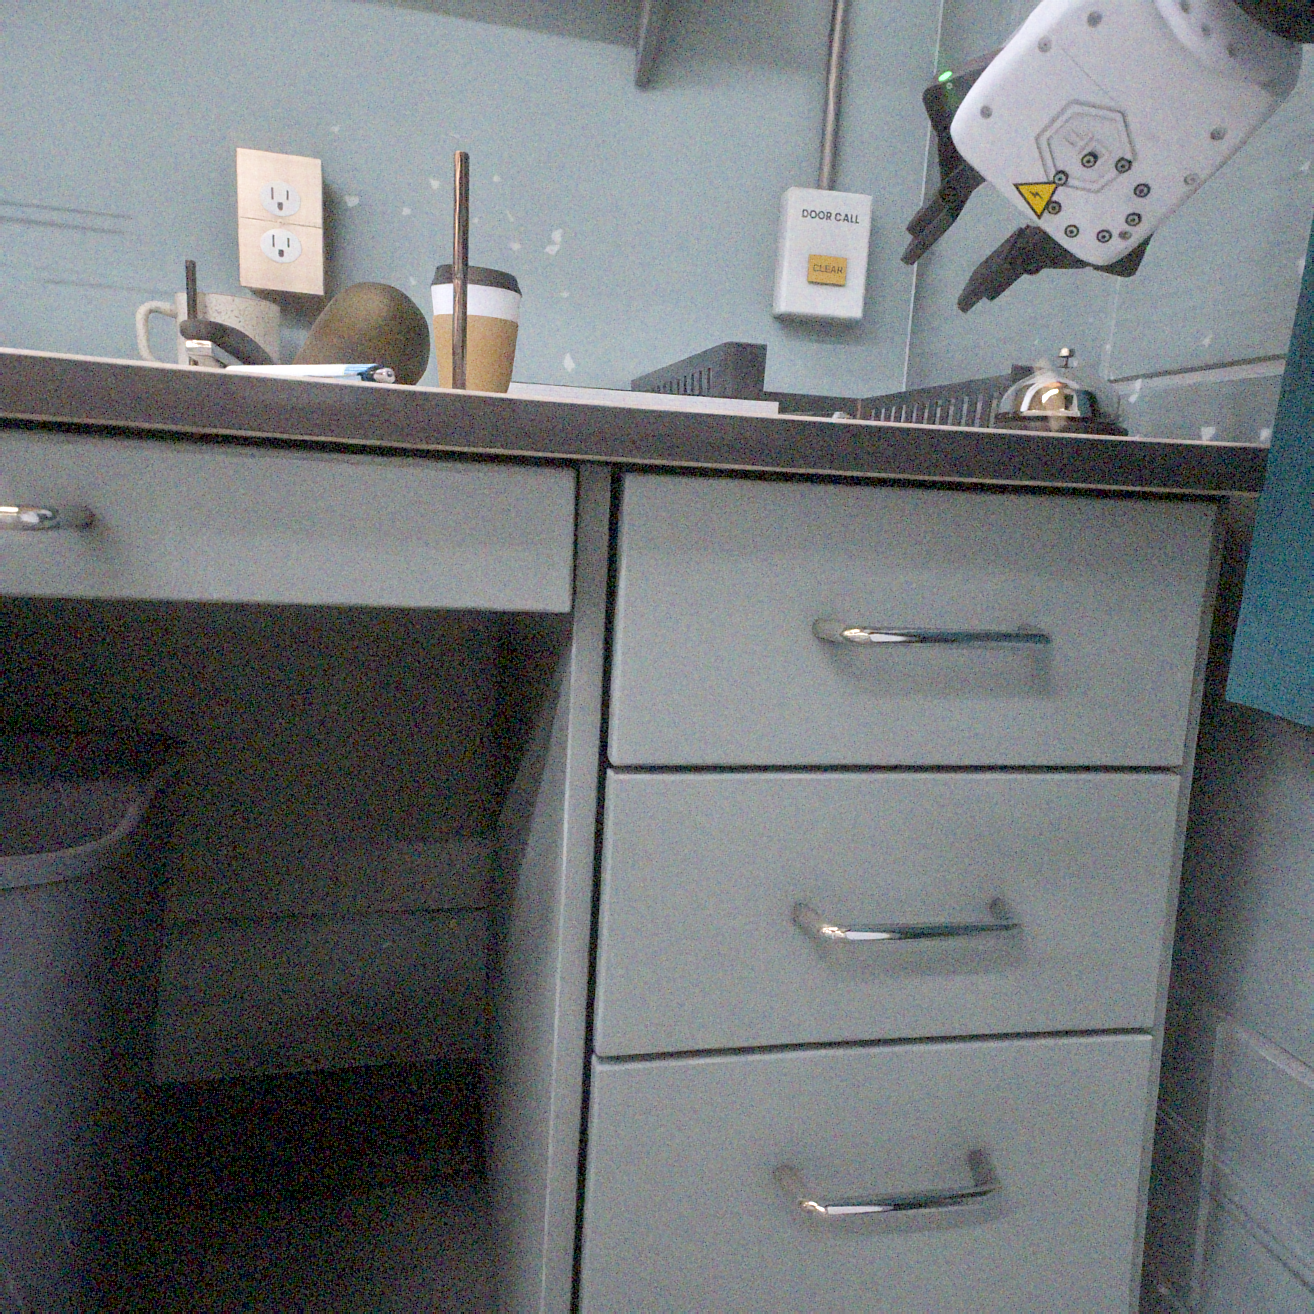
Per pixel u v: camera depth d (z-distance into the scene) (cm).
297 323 104.3
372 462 51.9
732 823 58.9
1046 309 92.4
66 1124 60.3
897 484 79.3
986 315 102.0
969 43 107.2
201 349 79.6
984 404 91.7
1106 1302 69.3
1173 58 43.4
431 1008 117.8
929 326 113.2
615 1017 59.1
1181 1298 76.1
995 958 63.9
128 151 99.3
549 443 52.3
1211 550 64.9
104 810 81.2
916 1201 60.9
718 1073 61.0
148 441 49.7
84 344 100.8
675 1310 62.6
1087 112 46.2
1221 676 71.7
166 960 110.8
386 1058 117.5
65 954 58.1
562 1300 63.0
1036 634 57.2
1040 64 45.8
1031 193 49.9
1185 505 62.1
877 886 61.5
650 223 110.2
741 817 59.0
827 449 55.5
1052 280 91.7
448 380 80.0
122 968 64.7
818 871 60.5
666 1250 62.0
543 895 67.1
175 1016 111.9
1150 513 61.6
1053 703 62.2
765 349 78.0
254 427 49.3
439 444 51.2
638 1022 59.5
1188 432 75.3
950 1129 65.0
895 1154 64.4
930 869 62.1
